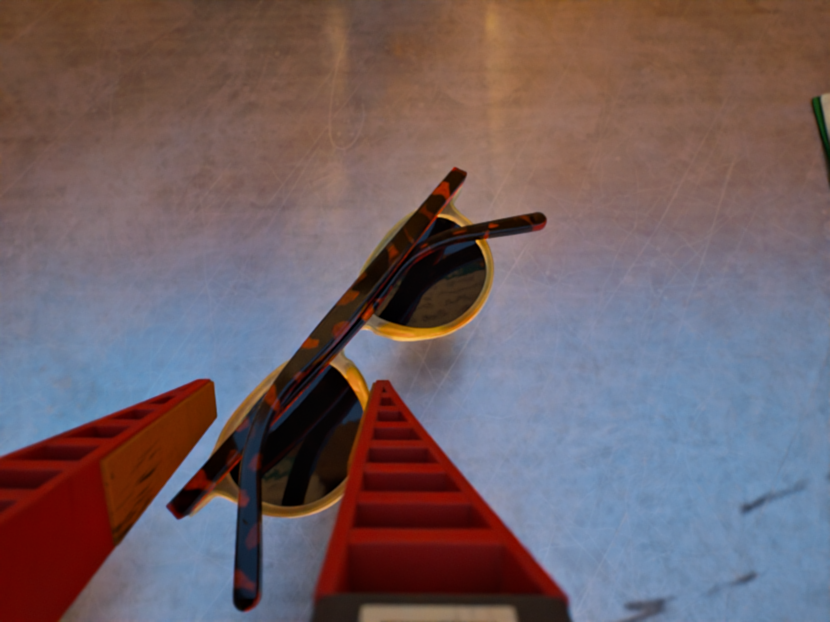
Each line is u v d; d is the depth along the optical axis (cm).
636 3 30.5
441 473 8.8
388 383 13.8
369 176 26.8
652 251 24.7
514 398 22.4
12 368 23.7
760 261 24.3
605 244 24.9
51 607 8.1
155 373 23.4
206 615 19.9
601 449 21.5
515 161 26.8
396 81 29.0
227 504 21.3
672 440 21.6
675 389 22.3
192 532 21.0
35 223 26.5
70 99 29.4
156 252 25.6
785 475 20.9
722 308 23.6
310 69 29.6
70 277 25.3
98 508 9.2
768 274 24.1
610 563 20.0
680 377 22.5
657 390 22.3
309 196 26.5
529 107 28.0
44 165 27.8
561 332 23.4
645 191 25.9
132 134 28.3
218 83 29.4
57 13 31.9
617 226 25.2
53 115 29.0
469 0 31.1
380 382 13.9
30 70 30.3
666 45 29.3
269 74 29.5
